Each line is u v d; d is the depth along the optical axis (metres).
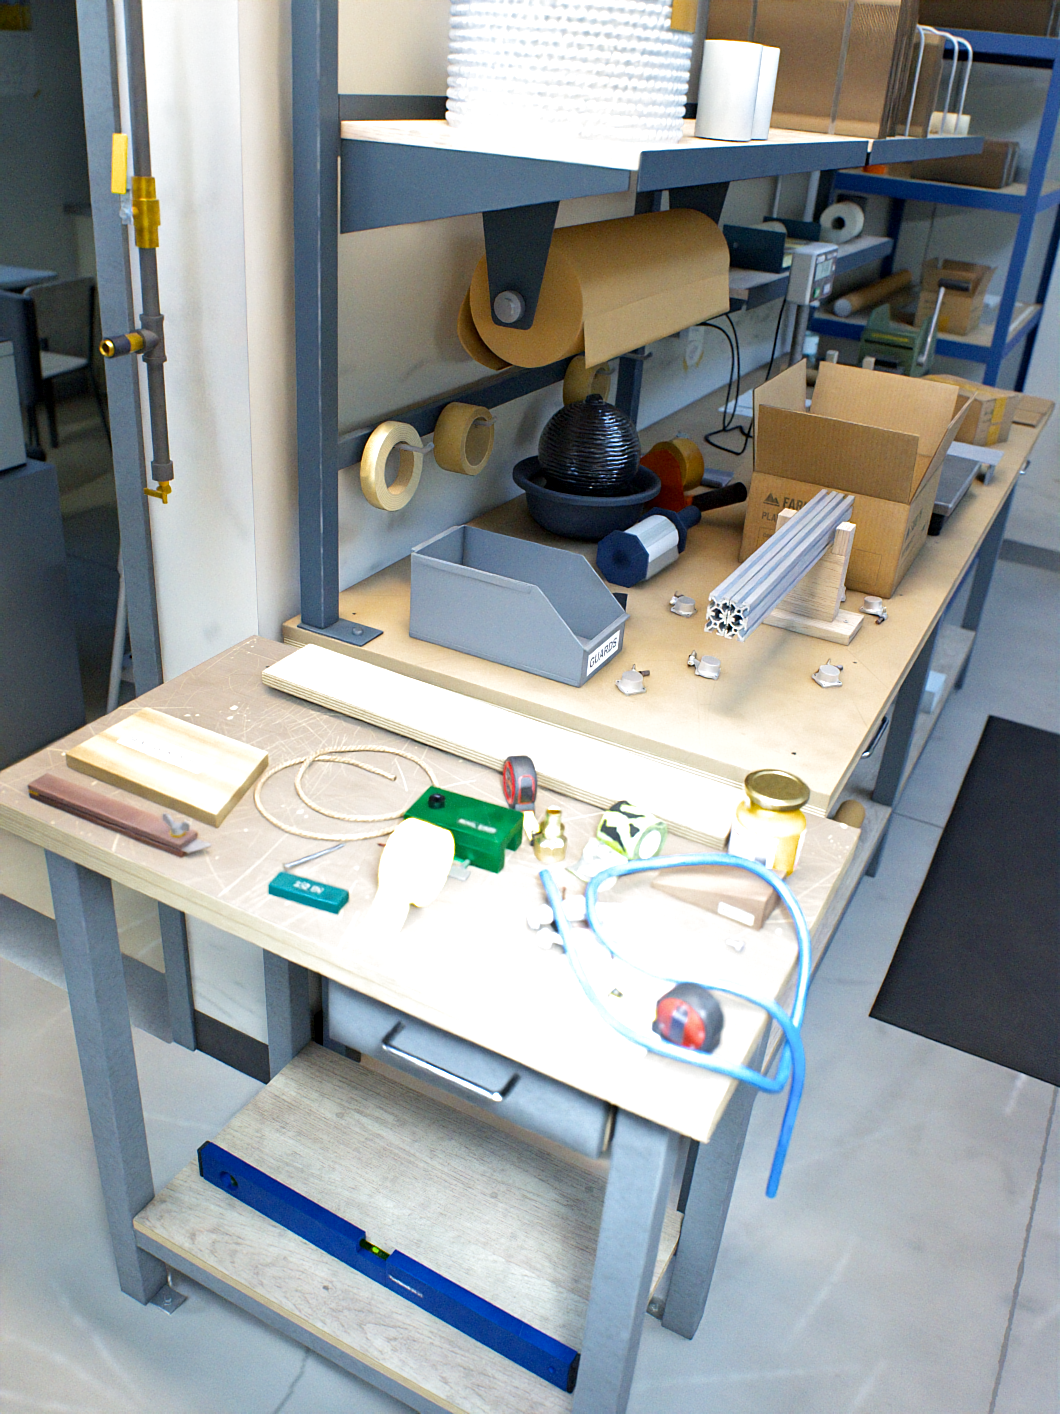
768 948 1.147
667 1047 0.993
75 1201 1.867
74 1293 1.726
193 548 1.668
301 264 1.457
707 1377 1.686
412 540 1.980
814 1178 2.015
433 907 1.167
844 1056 2.276
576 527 2.026
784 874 1.187
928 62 2.432
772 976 1.112
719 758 1.456
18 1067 2.101
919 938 2.602
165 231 1.471
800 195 3.351
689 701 1.580
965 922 2.663
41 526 2.831
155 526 1.686
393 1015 1.171
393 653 1.642
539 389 2.238
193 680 1.535
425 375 1.871
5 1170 1.907
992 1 3.136
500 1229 1.655
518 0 1.303
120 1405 1.585
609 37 1.316
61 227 5.538
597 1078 1.007
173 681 1.529
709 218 2.070
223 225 1.427
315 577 1.650
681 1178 1.998
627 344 1.765
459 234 1.841
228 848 1.226
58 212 5.498
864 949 2.563
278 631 1.716
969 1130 2.130
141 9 1.293
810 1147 2.075
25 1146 1.952
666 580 1.942
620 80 1.342
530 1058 1.038
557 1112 1.117
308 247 1.442
